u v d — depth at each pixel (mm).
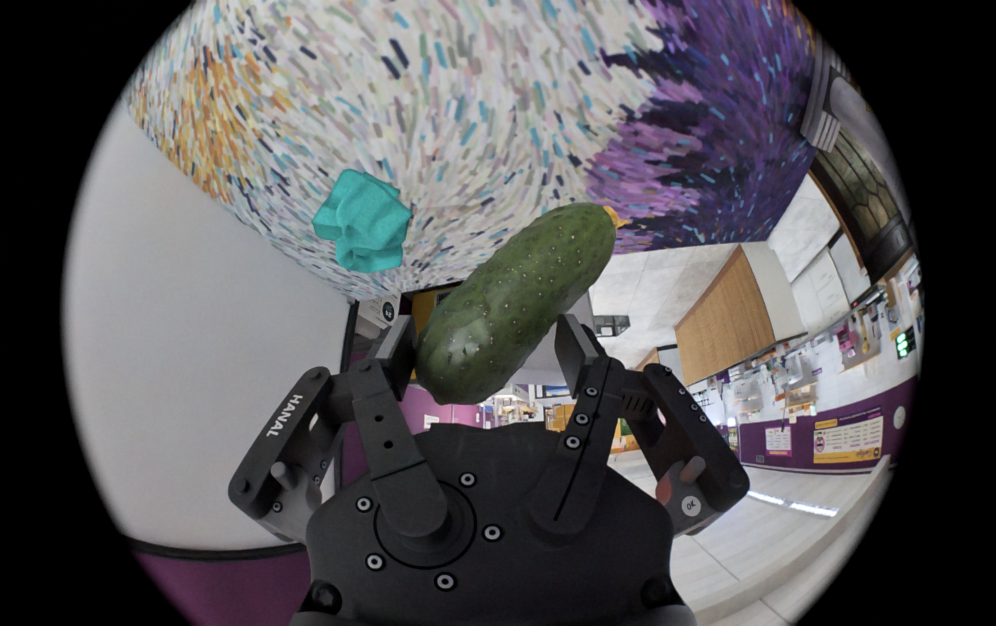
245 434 342
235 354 362
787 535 775
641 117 263
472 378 107
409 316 122
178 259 238
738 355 1856
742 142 241
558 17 155
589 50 189
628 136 296
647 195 396
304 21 111
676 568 1469
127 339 120
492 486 51
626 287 2451
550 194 414
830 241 1200
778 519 1168
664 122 260
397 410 63
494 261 123
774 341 1294
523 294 113
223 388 320
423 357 110
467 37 183
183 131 142
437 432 66
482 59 211
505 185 398
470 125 297
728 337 2042
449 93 251
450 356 105
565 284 121
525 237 125
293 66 163
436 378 107
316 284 609
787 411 2519
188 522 128
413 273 627
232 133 207
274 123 228
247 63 122
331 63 180
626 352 4784
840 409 1154
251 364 397
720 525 1913
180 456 181
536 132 307
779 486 1887
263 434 54
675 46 150
